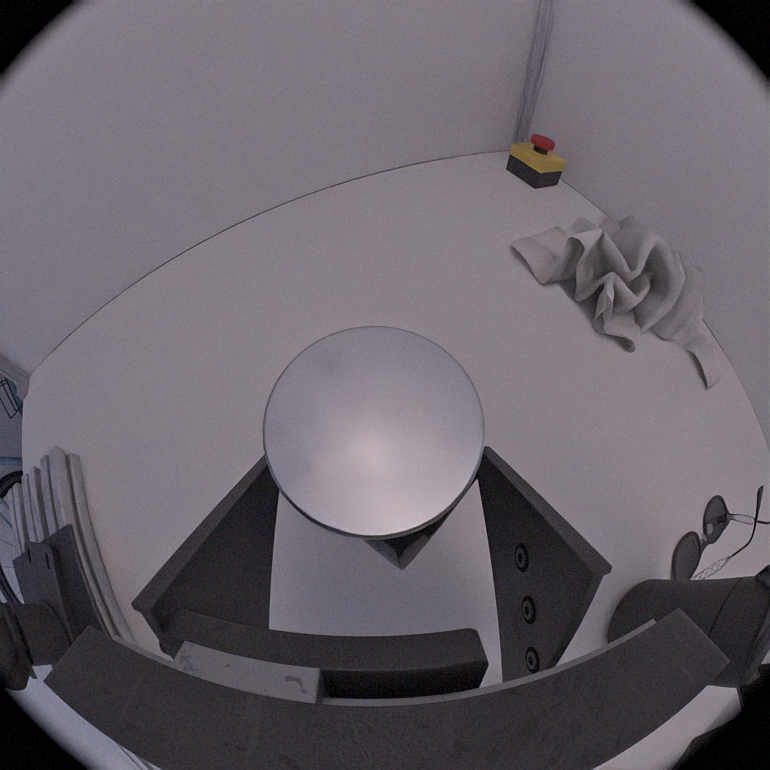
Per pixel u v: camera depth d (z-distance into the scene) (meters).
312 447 0.051
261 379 0.255
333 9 0.152
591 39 0.165
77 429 0.230
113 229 0.241
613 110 0.243
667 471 0.210
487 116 0.373
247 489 0.078
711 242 0.226
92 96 0.098
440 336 0.272
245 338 0.273
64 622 0.095
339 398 0.055
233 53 0.159
